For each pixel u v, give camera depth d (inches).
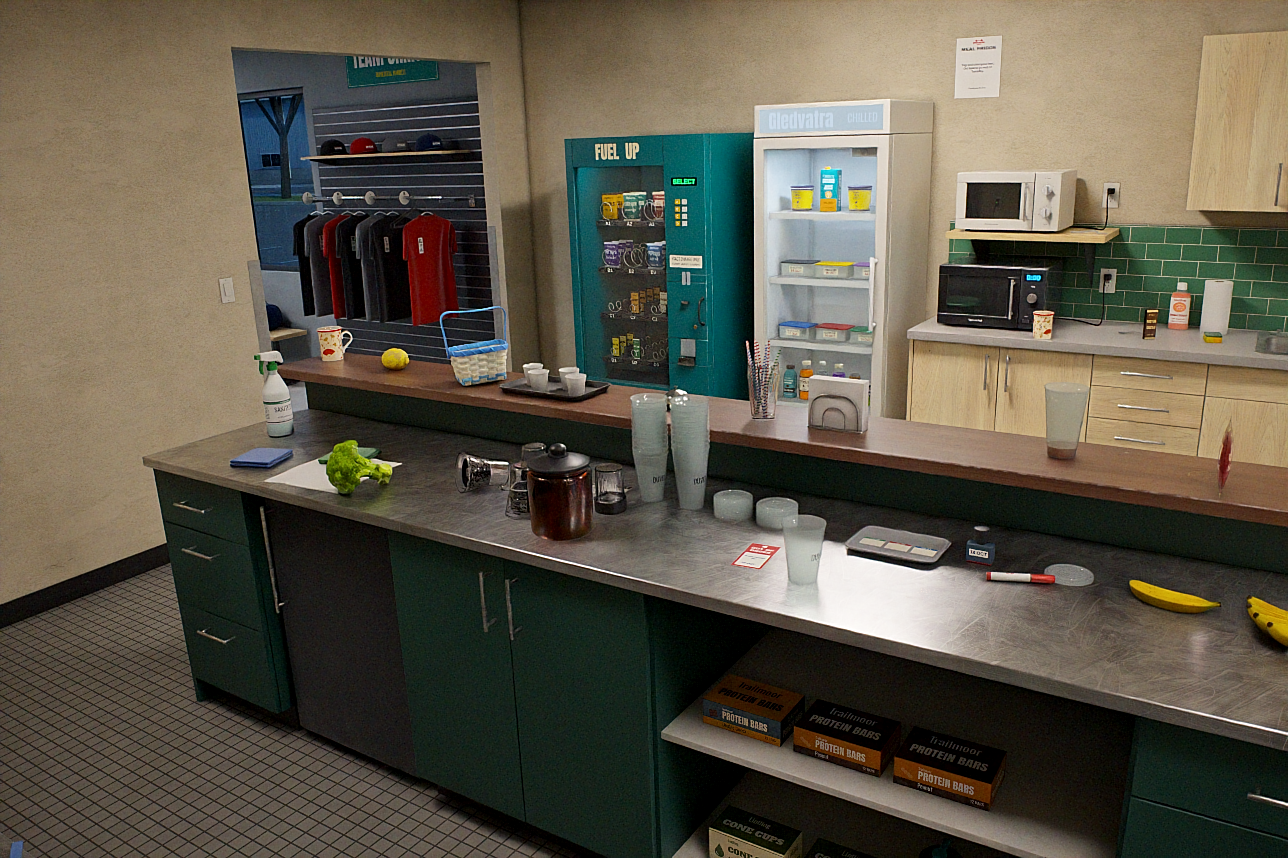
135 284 168.62
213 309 181.86
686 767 95.27
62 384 160.31
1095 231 171.15
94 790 115.17
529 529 95.30
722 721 89.76
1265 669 65.84
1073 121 180.38
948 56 189.31
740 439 99.26
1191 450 162.98
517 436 122.52
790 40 205.43
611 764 92.62
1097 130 178.59
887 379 190.13
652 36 222.41
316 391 141.74
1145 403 165.06
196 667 131.30
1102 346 165.03
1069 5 175.68
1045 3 177.72
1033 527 90.36
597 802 95.04
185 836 106.94
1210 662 67.06
